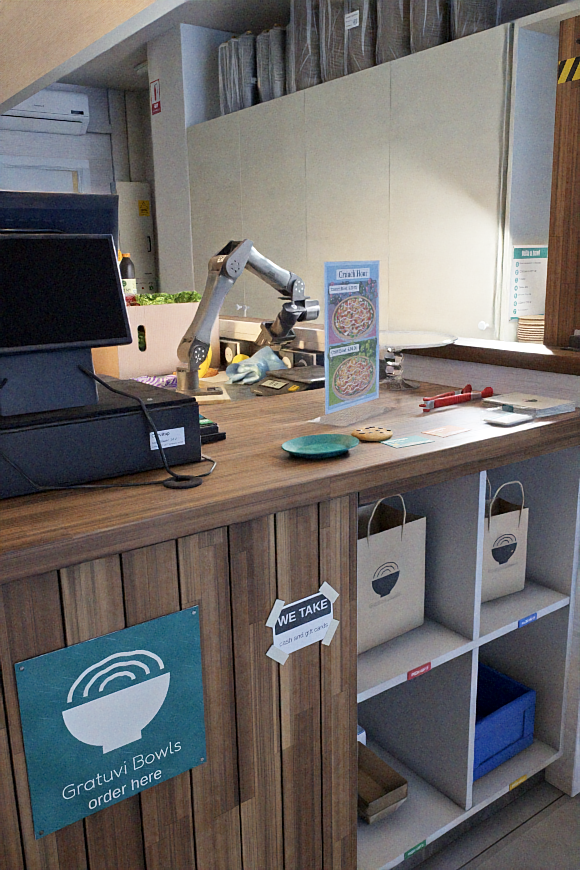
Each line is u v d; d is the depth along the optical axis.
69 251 1.097
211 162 4.385
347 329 1.484
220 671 1.111
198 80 4.562
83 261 1.107
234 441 1.351
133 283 3.498
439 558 1.518
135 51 5.015
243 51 4.071
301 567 1.168
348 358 1.501
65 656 0.955
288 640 1.178
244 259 2.048
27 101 5.540
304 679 1.217
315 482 1.113
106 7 2.595
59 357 1.123
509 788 1.649
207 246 4.573
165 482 1.095
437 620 1.551
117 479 1.131
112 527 0.931
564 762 1.766
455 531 1.469
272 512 1.076
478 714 1.886
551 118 2.783
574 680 1.706
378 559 1.414
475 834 1.661
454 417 1.510
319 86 3.498
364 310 1.527
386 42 3.183
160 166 4.913
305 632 1.197
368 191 3.336
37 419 1.052
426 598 1.568
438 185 3.000
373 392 1.599
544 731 1.777
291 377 1.995
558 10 2.465
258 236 4.104
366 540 1.383
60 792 0.986
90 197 1.216
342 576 1.225
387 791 1.585
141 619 1.015
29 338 1.048
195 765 1.112
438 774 1.624
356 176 3.385
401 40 3.150
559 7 2.460
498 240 2.802
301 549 1.162
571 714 1.727
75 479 1.095
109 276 1.127
